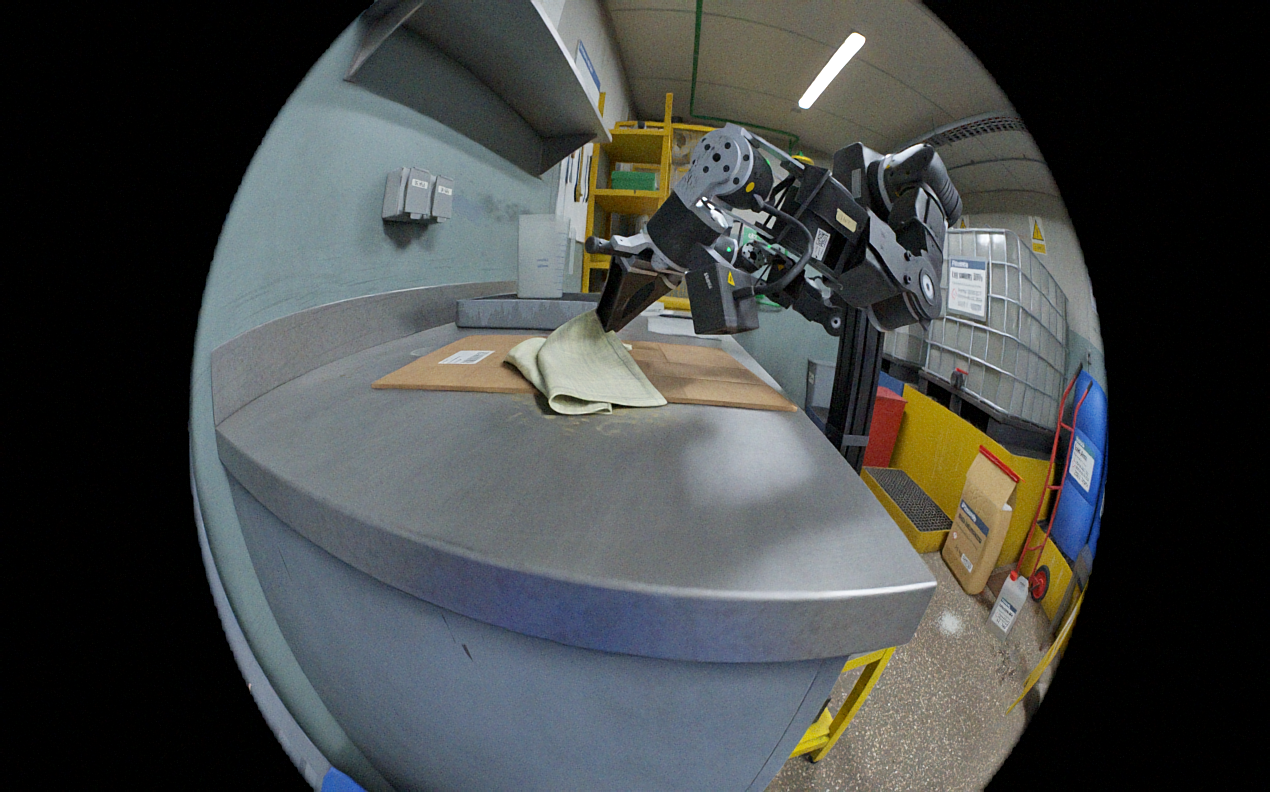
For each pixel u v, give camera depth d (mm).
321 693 277
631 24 1538
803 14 1091
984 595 1194
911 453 2269
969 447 1590
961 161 1779
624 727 175
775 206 329
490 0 311
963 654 922
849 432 601
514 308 680
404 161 486
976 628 1020
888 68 1227
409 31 294
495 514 159
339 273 404
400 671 189
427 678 184
